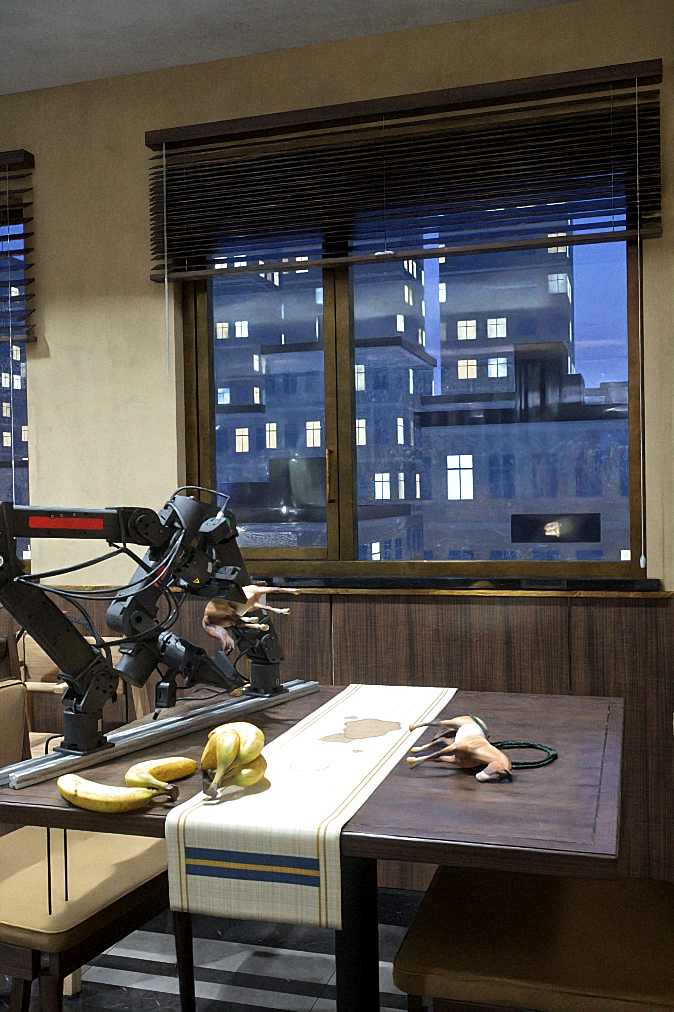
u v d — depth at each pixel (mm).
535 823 1233
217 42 2647
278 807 1312
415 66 2586
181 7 2455
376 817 1267
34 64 2760
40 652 2759
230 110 2744
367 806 1312
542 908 1608
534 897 1652
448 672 2579
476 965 1430
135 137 2833
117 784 1435
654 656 2426
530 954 1454
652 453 2431
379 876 2647
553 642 2497
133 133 2835
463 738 1484
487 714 1848
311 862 1221
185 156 2787
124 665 1751
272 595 2722
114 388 2870
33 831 2038
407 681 2613
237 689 2065
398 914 2631
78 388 2905
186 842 1269
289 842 1227
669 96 2402
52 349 2929
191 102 2779
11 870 1816
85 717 1536
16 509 1471
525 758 1536
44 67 2780
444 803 1319
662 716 2423
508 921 1561
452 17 2532
